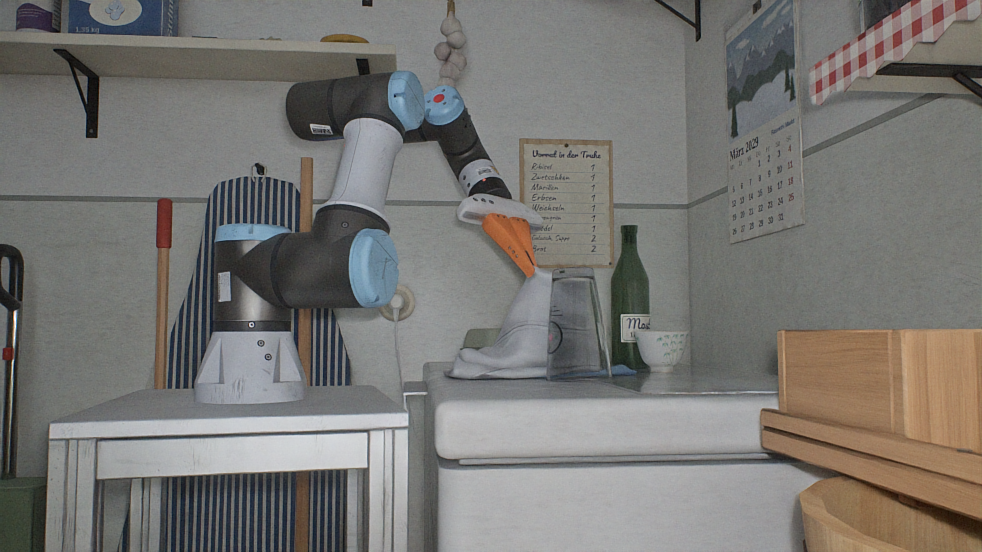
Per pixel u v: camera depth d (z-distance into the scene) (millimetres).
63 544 695
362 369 1733
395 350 1743
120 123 1719
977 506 427
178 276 1707
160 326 1524
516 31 1823
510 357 1079
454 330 1759
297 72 1696
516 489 744
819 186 1237
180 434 723
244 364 877
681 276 1820
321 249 867
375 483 761
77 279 1686
